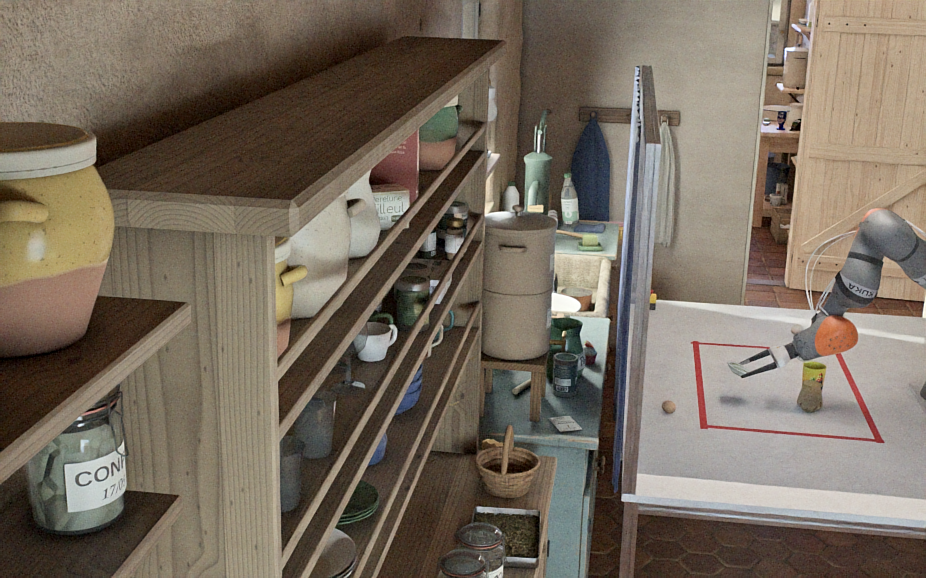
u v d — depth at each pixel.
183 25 1.694
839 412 4.002
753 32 6.271
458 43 2.913
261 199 1.231
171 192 1.248
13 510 1.234
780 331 4.804
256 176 1.337
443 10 3.848
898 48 7.479
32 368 0.943
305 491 1.738
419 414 2.634
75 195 0.939
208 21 1.781
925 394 4.087
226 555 1.385
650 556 4.603
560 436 3.508
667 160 6.461
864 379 4.307
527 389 3.859
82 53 1.394
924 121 7.553
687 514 3.383
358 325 1.740
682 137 6.481
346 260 1.767
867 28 7.478
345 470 1.808
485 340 3.590
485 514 2.960
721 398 4.096
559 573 3.632
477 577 2.433
